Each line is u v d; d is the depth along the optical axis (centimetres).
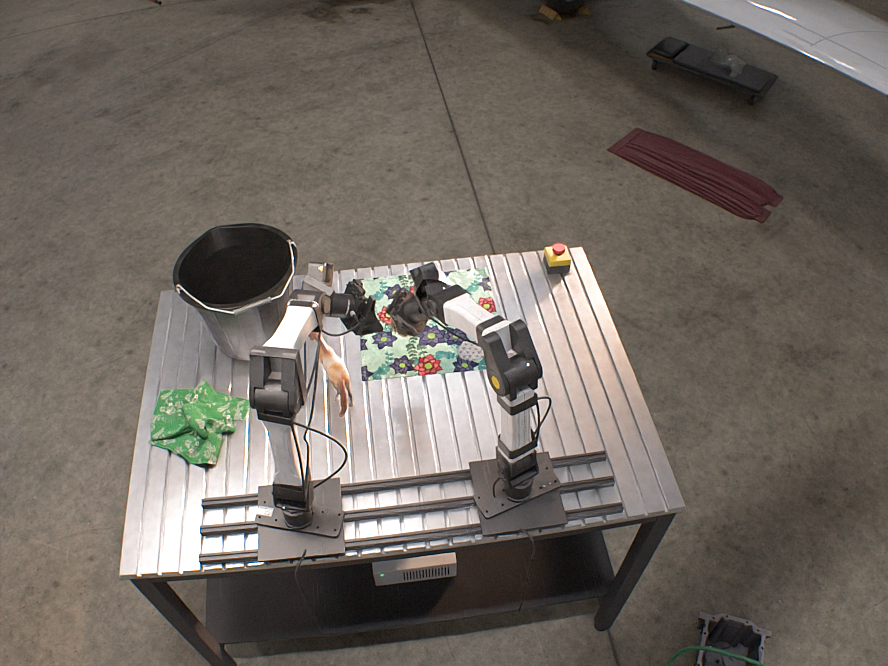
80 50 549.9
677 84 485.0
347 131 438.6
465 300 145.5
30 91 503.1
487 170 407.9
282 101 467.4
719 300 335.6
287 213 382.4
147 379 186.8
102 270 353.8
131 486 164.1
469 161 414.2
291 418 131.4
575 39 532.9
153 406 180.6
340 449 172.1
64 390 299.8
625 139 430.3
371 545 153.3
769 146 431.8
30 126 463.5
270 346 131.2
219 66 509.0
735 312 330.2
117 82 501.0
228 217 381.1
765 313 329.7
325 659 223.5
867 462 271.1
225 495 164.1
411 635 229.5
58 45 562.6
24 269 356.2
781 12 324.4
